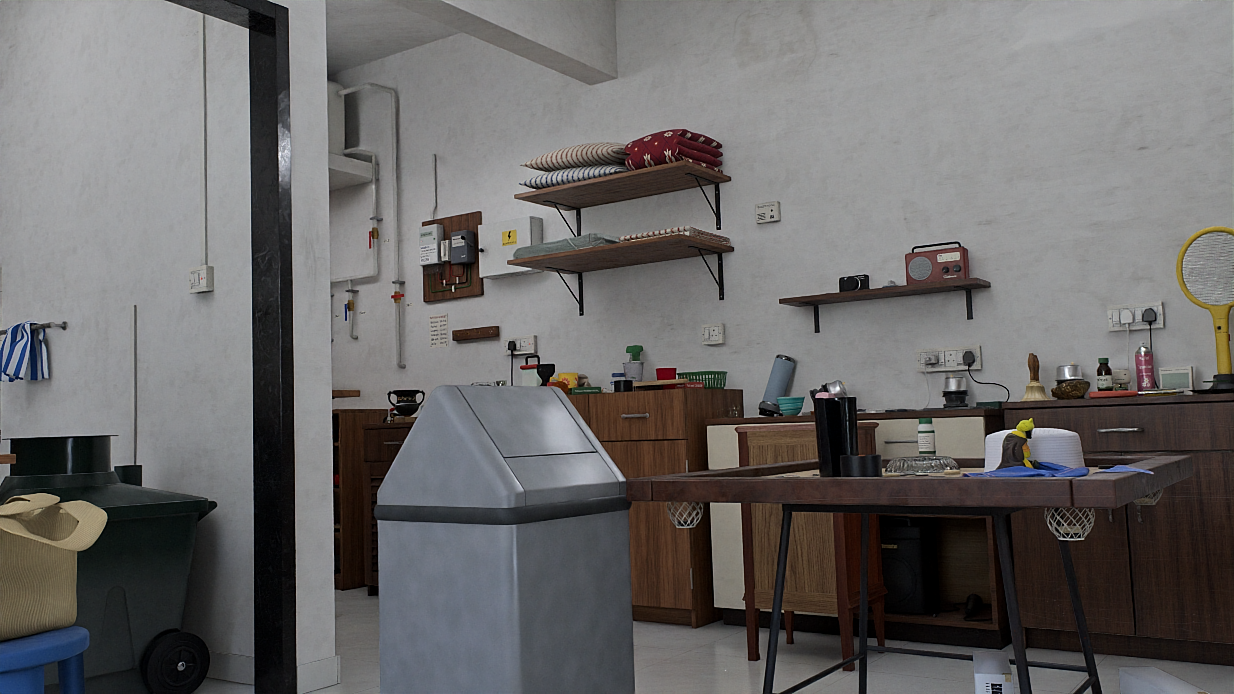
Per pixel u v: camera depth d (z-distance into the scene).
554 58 4.544
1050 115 3.744
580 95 4.950
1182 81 3.512
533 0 4.354
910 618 3.572
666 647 3.640
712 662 3.387
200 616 3.488
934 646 3.519
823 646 3.573
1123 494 1.584
